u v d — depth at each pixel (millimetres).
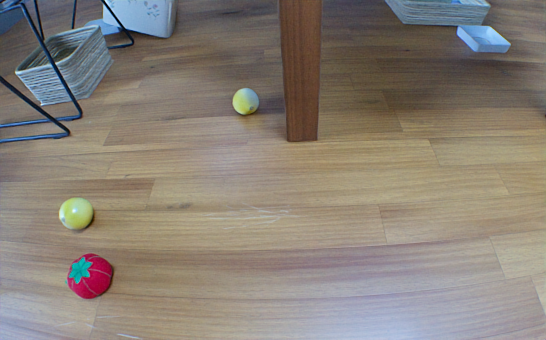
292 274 526
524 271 481
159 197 659
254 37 1156
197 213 625
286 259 546
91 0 1857
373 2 1362
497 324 428
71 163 753
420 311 462
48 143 820
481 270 495
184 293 511
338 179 662
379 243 553
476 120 764
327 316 472
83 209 578
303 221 598
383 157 696
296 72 588
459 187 623
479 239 537
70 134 839
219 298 503
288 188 655
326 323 465
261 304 493
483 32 1109
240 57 1053
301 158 710
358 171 673
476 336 421
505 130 732
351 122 784
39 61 963
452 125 755
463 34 1064
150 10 1112
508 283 471
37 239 595
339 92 875
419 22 1165
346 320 465
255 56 1050
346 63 983
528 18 1259
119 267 548
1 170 757
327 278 517
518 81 883
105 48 1053
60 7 1885
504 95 834
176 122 832
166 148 764
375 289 496
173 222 613
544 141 696
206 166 713
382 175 661
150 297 507
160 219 620
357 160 695
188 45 1156
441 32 1127
